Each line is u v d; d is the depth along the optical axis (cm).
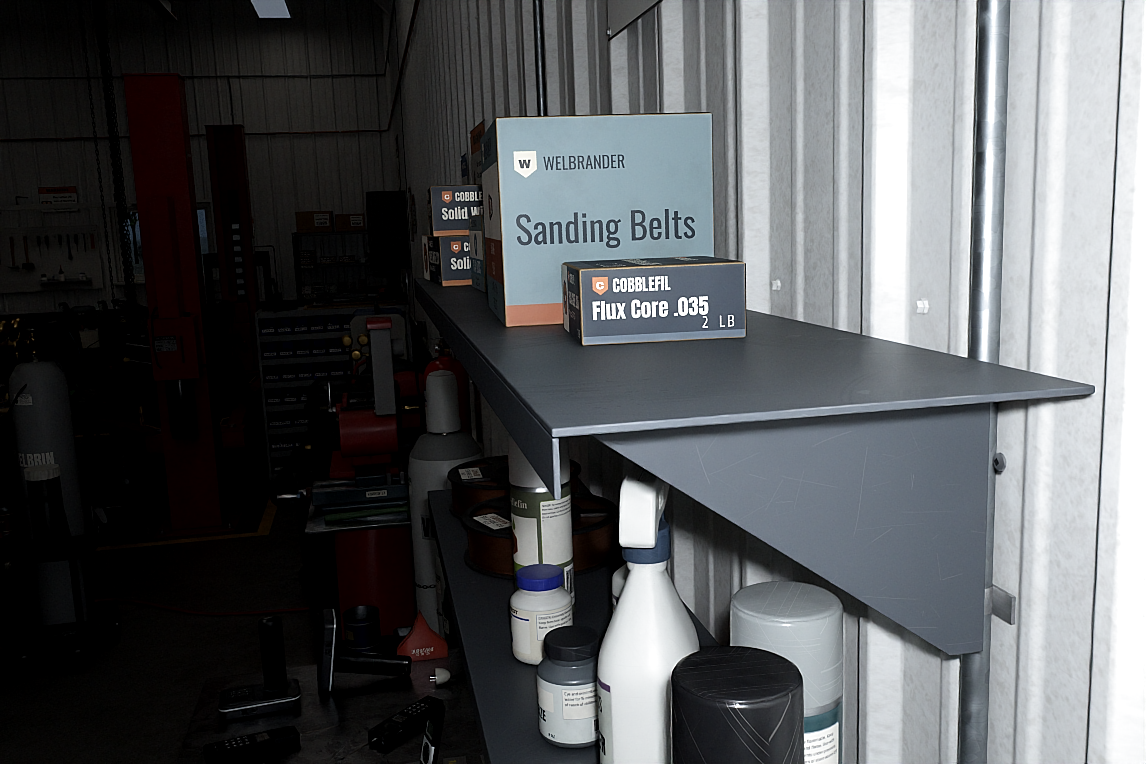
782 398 45.0
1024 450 53.9
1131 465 44.1
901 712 69.2
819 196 76.2
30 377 426.8
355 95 1076.7
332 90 1070.6
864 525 52.7
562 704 80.7
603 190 78.7
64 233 1037.2
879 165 63.9
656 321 66.2
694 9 100.9
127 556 587.1
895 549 53.3
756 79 84.4
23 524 551.8
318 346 773.4
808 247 78.7
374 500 353.9
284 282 1092.3
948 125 58.9
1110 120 46.2
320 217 1051.6
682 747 48.4
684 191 79.7
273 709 199.3
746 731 46.5
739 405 43.7
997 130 52.9
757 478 51.1
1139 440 43.9
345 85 1074.1
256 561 569.6
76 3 1010.8
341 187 1089.3
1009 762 57.3
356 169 1089.6
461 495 145.6
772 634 55.6
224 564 566.6
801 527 52.0
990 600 57.3
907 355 56.4
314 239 1091.6
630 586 67.9
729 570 102.3
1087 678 50.4
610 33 125.8
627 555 68.1
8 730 384.6
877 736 70.2
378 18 1068.8
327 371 763.4
